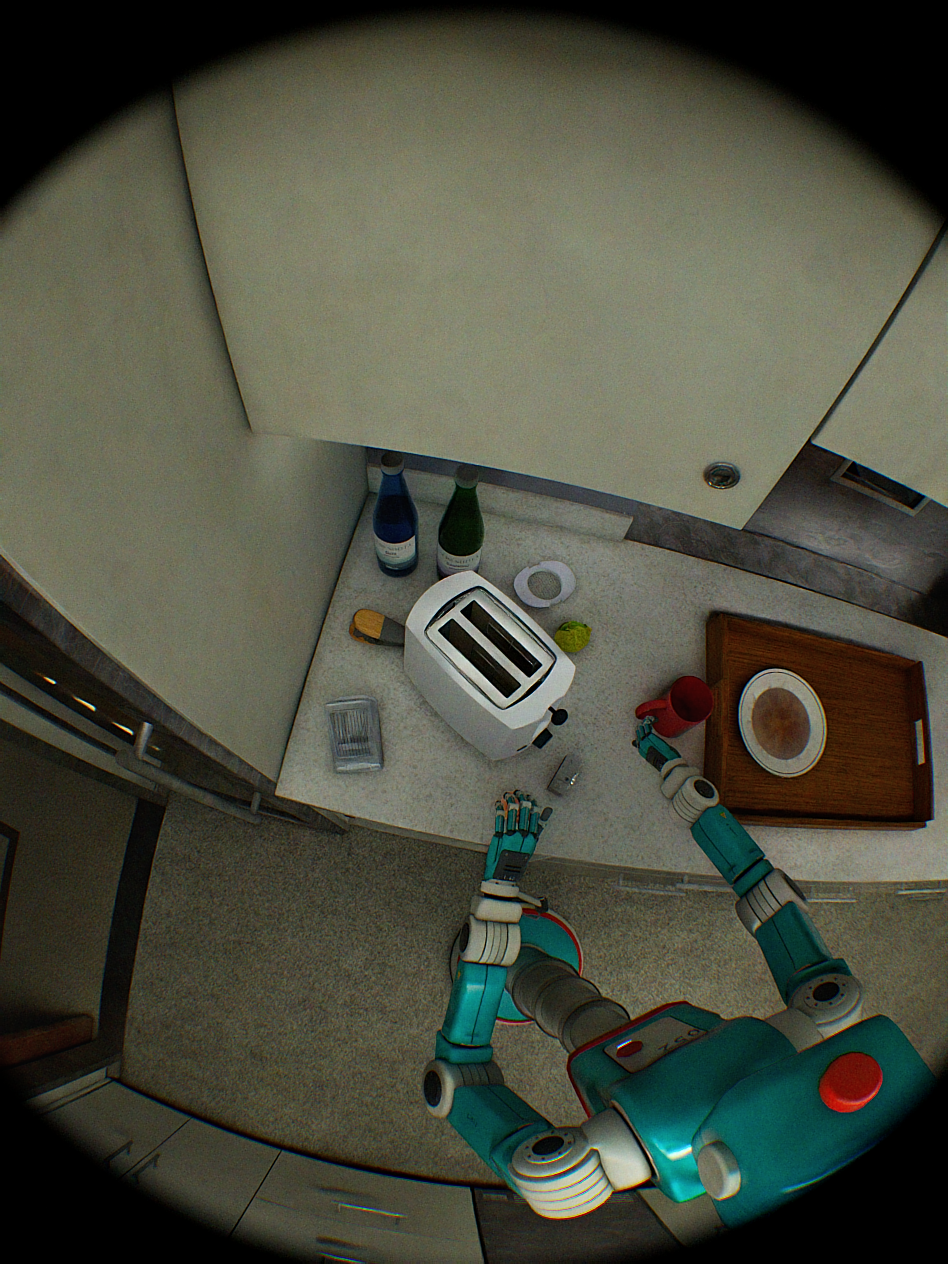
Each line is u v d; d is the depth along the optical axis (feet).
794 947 1.662
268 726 2.663
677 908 5.554
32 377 0.737
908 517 3.132
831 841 2.960
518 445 1.636
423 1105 4.528
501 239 1.021
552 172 0.842
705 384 1.265
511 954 1.907
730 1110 0.761
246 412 1.671
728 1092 0.805
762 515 3.627
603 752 3.116
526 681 2.613
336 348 1.390
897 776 3.108
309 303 1.251
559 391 1.412
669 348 1.197
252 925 5.188
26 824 5.235
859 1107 0.623
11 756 5.532
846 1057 0.730
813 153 0.613
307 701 3.110
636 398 1.371
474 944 1.886
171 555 1.480
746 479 1.528
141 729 1.705
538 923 4.995
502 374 1.396
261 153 0.832
